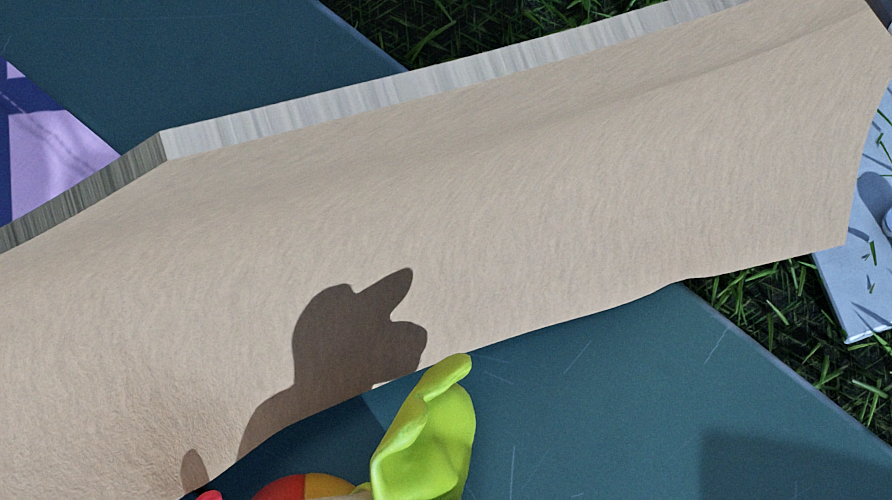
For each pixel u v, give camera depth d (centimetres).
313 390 49.2
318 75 56.3
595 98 36.3
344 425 53.9
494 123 35.6
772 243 56.2
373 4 116.7
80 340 43.3
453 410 48.7
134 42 56.7
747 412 53.7
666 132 51.6
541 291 52.3
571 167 50.2
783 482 53.2
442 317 50.9
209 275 44.7
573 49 30.8
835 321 111.2
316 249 46.2
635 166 51.9
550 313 52.8
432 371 47.5
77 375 43.6
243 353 47.0
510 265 51.3
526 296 52.1
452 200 47.9
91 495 43.6
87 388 43.8
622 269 53.3
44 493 43.0
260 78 56.3
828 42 51.5
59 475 43.3
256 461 53.8
